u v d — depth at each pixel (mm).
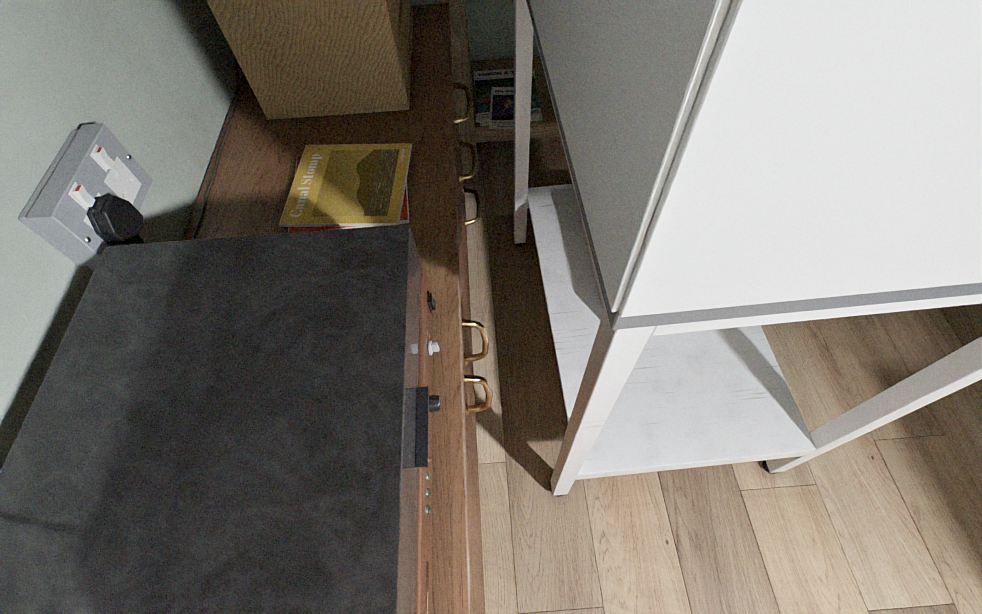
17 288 464
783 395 1045
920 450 1199
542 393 1311
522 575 1082
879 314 1408
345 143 818
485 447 1237
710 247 316
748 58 202
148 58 678
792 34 195
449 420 553
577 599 1054
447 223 714
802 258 338
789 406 1032
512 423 1269
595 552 1102
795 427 1007
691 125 231
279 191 761
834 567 1071
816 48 201
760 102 222
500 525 1138
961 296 447
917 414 1247
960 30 201
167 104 712
